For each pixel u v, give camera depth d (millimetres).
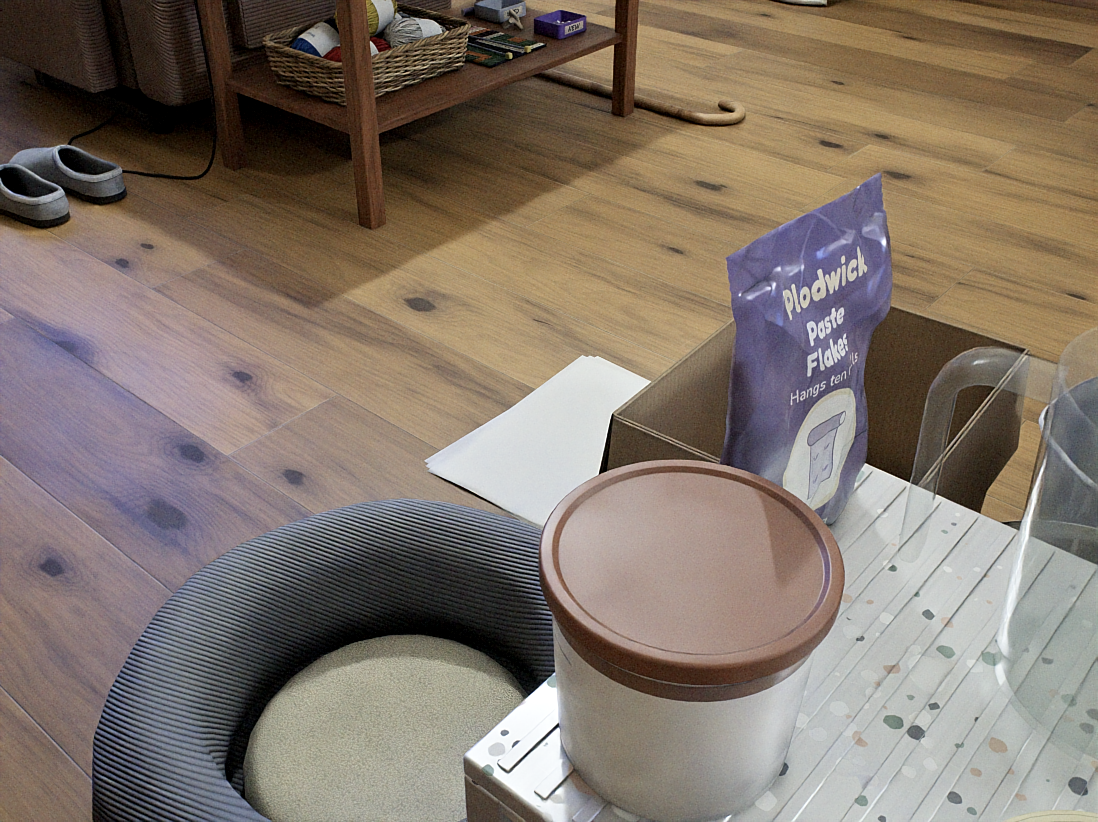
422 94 2011
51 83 2522
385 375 1572
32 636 1166
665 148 2258
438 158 2219
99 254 1879
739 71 2648
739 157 2218
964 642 487
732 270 425
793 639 360
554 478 1377
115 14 2122
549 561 391
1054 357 1605
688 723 375
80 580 1234
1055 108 2432
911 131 2327
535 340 1648
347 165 2191
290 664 1089
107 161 2068
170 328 1679
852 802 421
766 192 2079
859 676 471
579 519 412
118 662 1136
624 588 382
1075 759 437
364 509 1089
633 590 381
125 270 1832
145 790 833
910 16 3013
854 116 2401
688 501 420
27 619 1186
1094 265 1835
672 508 417
